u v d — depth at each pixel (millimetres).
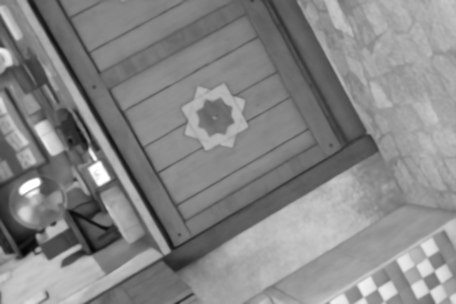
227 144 3402
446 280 3110
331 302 3021
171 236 3353
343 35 3259
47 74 3505
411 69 2910
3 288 4539
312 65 3493
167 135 3359
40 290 3965
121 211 3376
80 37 3287
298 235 3492
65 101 3560
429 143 3089
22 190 5250
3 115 5385
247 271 3452
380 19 2917
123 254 3766
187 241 3388
